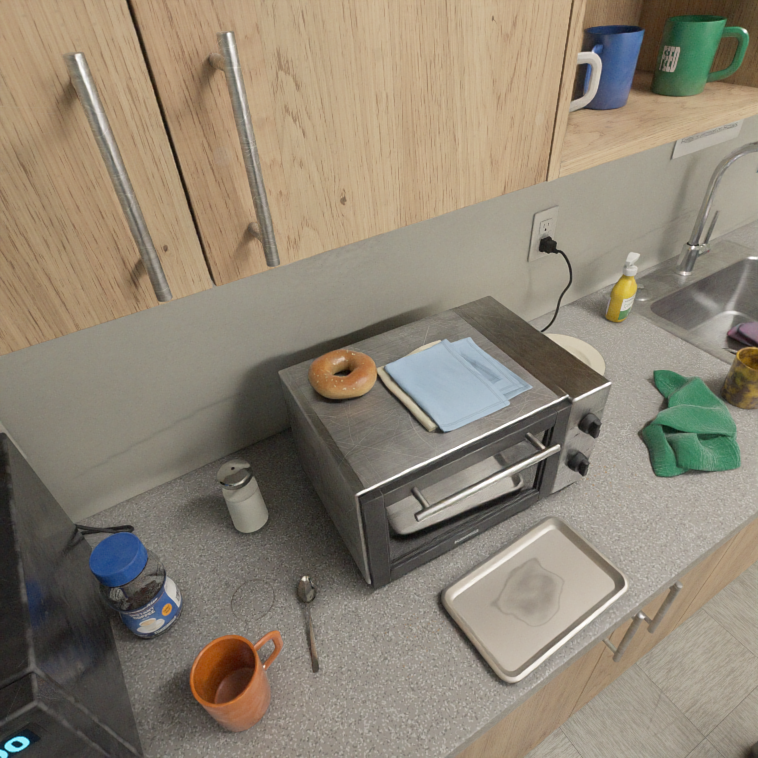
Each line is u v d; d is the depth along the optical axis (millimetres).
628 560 805
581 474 845
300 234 490
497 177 579
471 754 908
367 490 647
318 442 733
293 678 705
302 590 795
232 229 454
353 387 752
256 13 377
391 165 501
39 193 367
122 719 618
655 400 1066
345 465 678
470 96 506
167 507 934
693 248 1372
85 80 313
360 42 426
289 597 792
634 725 1412
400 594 785
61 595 608
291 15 389
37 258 388
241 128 374
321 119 443
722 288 1496
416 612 763
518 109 544
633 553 814
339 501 748
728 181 1447
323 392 758
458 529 802
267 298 883
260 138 425
